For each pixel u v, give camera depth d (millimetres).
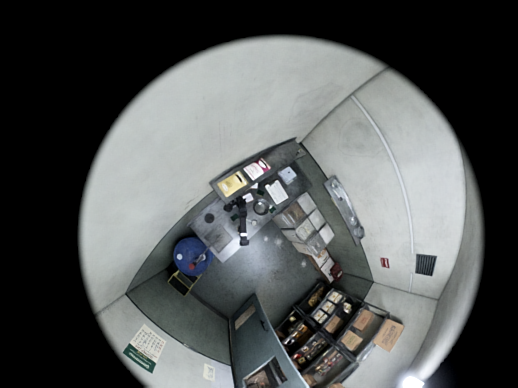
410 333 820
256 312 1736
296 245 2342
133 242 387
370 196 1116
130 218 281
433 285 814
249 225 1383
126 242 323
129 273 474
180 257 1111
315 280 2904
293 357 1530
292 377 606
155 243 673
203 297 1871
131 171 163
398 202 866
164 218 578
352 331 1510
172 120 159
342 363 1193
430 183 469
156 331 579
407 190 708
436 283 757
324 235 2068
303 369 1443
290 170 1500
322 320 1941
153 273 1054
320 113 679
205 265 1256
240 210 963
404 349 705
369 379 683
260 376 1461
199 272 1224
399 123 379
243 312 1983
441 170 319
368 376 737
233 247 1317
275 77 201
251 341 1258
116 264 287
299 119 655
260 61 110
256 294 2241
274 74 184
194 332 1049
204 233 1178
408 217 850
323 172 1393
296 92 334
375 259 1702
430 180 455
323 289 2659
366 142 727
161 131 160
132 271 511
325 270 2718
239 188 853
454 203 324
